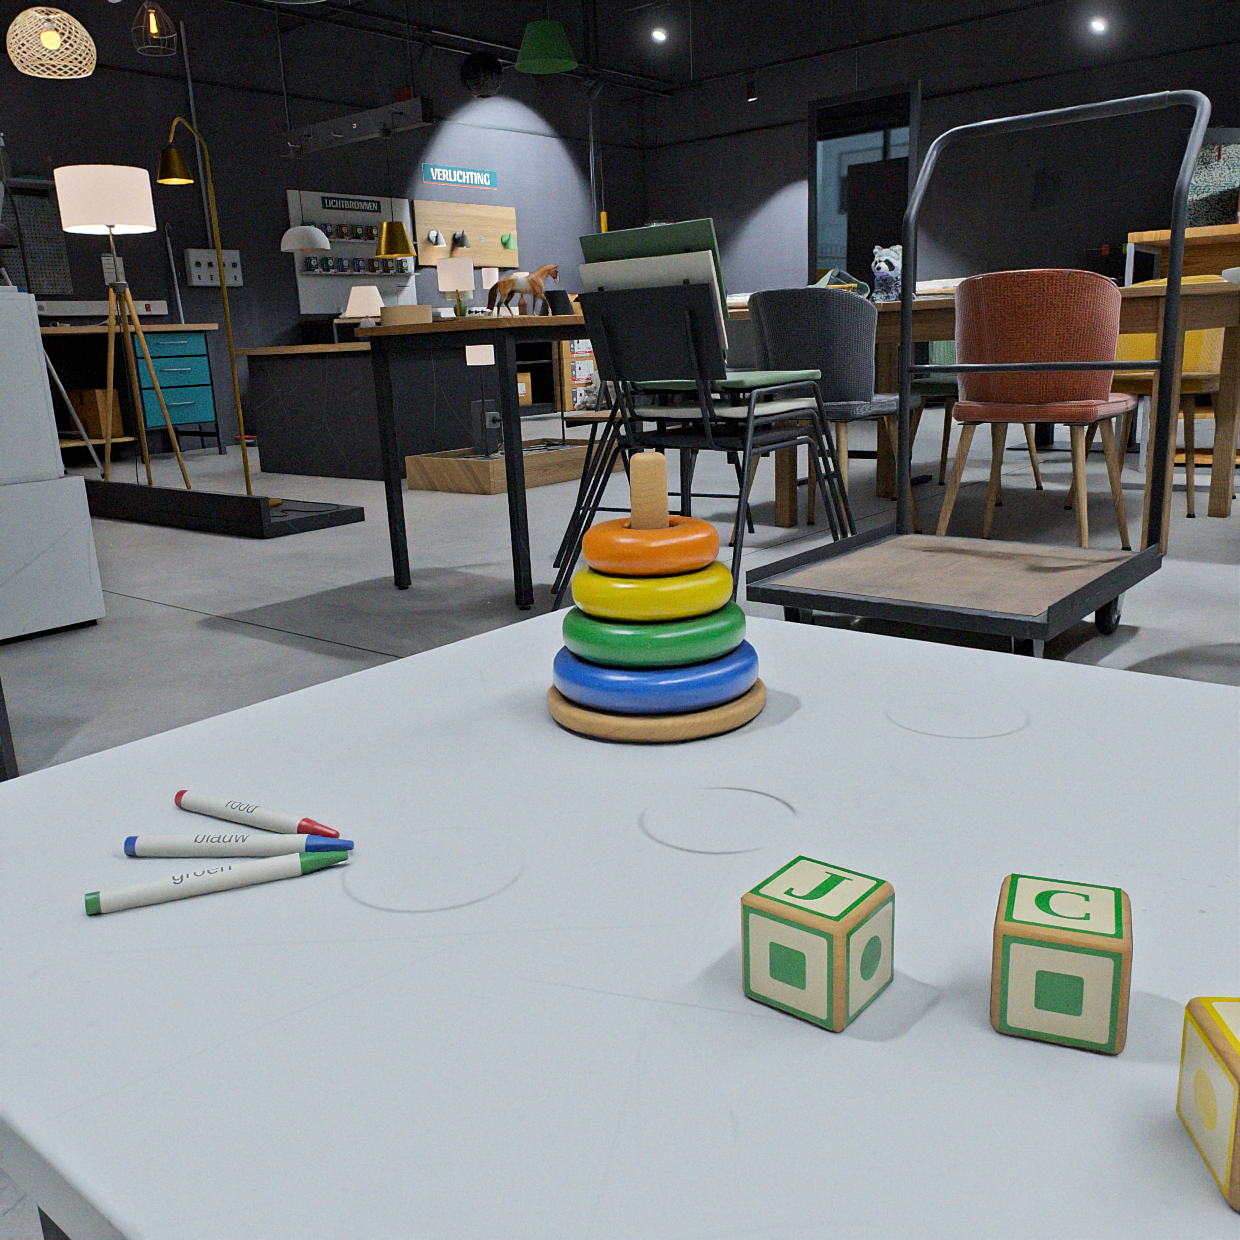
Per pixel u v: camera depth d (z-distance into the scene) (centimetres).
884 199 463.7
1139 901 37.7
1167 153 887.8
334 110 905.9
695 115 1151.8
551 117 1090.8
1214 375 387.7
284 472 653.7
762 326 349.9
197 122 820.0
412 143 968.6
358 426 600.2
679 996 33.5
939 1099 28.6
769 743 53.6
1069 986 29.8
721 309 251.0
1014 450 604.2
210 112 826.6
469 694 63.2
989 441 654.5
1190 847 41.4
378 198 946.8
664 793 48.3
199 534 447.1
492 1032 32.2
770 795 47.5
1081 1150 26.6
